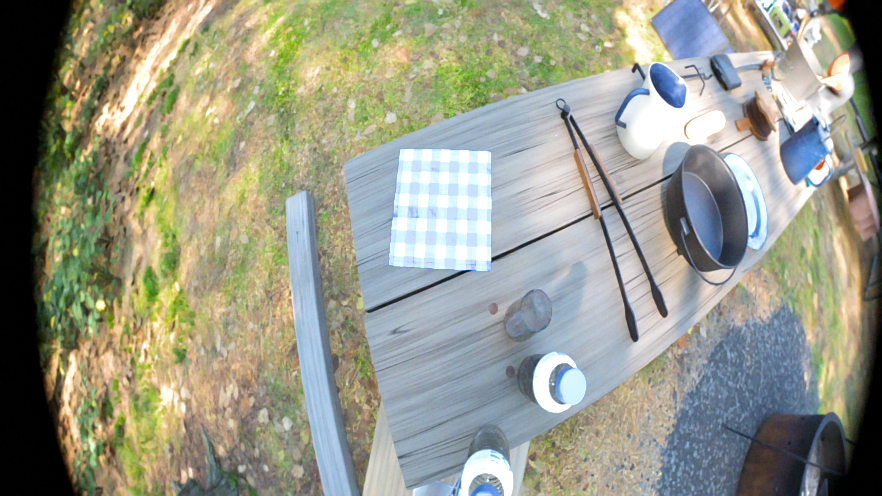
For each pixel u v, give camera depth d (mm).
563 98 626
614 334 490
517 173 577
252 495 1043
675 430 1082
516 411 464
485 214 555
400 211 561
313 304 1212
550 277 522
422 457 448
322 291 1318
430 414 467
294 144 1545
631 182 568
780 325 1147
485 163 583
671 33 1671
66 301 997
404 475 439
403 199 567
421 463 445
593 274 520
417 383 481
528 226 548
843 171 1224
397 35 1739
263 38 1851
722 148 594
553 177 574
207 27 2026
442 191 569
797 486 562
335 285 1322
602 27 1747
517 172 578
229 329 1268
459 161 585
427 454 449
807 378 1020
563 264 527
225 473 1054
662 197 558
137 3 2139
